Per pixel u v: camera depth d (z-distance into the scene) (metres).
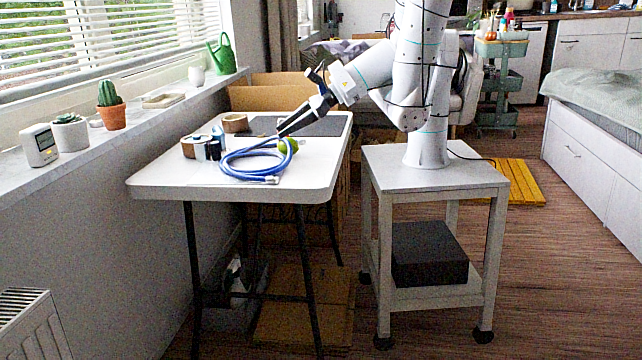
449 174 1.371
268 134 1.553
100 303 1.242
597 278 1.866
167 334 1.612
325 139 1.478
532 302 1.743
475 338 1.537
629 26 4.105
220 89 2.092
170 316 1.645
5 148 1.120
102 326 1.253
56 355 0.900
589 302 1.729
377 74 1.164
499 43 3.381
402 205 2.590
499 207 1.331
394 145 1.658
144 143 1.449
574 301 1.738
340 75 1.156
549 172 2.939
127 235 1.363
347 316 1.671
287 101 1.921
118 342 1.329
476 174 1.360
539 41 4.268
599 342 1.536
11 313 0.817
